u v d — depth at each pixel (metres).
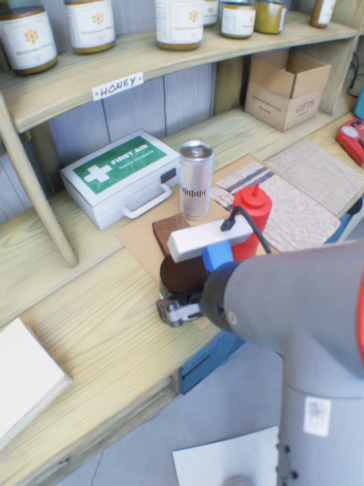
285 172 0.672
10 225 0.573
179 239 0.291
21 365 0.358
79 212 0.594
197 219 0.573
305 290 0.148
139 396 0.398
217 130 0.780
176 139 0.750
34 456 0.321
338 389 0.125
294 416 0.142
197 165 0.463
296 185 0.648
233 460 0.956
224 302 0.234
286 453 0.144
